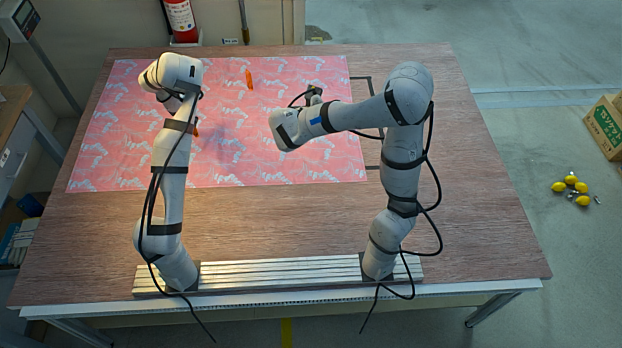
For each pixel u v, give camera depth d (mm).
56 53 2199
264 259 1265
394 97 675
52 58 2224
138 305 1199
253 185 1473
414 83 672
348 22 3359
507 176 1534
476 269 1298
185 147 964
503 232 1384
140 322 1614
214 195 1442
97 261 1276
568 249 2126
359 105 729
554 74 3018
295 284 1224
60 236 1326
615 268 2067
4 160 1381
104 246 1309
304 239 1345
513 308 1924
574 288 1995
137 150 1557
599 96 2880
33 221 1838
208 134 1619
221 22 2125
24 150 1489
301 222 1385
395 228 974
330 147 1596
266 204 1425
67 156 1531
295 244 1333
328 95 1781
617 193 2359
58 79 2180
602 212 2275
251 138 1613
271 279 1226
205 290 1218
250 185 1472
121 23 2082
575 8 3599
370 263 1164
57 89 2406
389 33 3280
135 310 1208
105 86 1775
